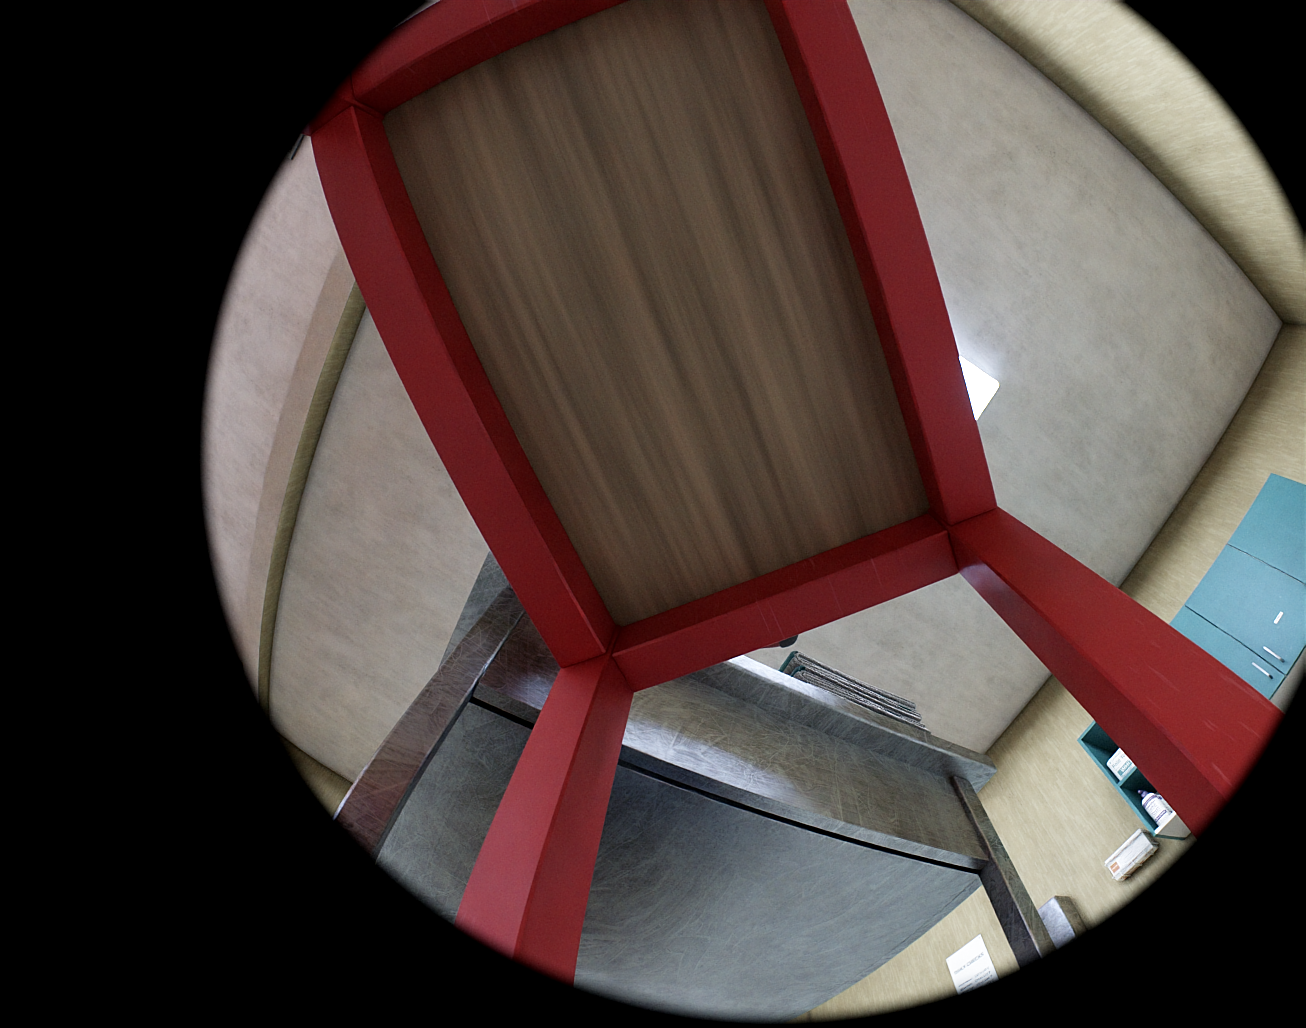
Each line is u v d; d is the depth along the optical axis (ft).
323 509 7.479
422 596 8.017
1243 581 6.258
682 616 1.140
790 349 1.075
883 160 0.882
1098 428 8.378
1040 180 7.245
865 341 1.085
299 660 8.119
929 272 0.941
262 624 7.413
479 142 0.912
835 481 1.161
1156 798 5.894
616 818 1.425
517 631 1.516
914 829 1.633
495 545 0.997
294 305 7.558
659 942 1.618
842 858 1.558
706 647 1.100
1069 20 5.523
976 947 7.429
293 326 7.644
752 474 1.138
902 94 6.776
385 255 0.838
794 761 1.665
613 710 0.997
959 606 9.003
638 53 0.899
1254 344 8.283
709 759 1.475
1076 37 5.744
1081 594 0.745
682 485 1.129
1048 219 7.408
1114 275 7.723
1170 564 8.508
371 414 7.198
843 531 1.195
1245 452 8.075
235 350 7.573
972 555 0.980
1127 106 6.365
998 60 6.736
